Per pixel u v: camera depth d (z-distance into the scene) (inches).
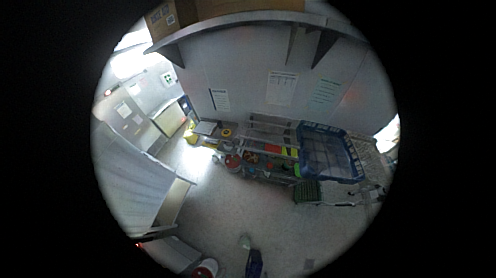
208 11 8.51
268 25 15.12
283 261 30.64
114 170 15.63
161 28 10.83
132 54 48.83
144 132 63.70
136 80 61.13
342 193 51.10
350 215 39.07
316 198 49.01
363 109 20.02
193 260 25.86
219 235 43.03
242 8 7.94
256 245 38.82
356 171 17.77
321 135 29.13
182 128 109.18
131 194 20.33
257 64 23.04
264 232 43.69
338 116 25.82
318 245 32.86
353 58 13.01
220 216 50.91
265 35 17.03
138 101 69.25
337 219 40.34
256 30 16.59
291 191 59.09
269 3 6.89
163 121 85.48
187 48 22.78
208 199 58.14
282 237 40.53
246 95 31.73
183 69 29.08
